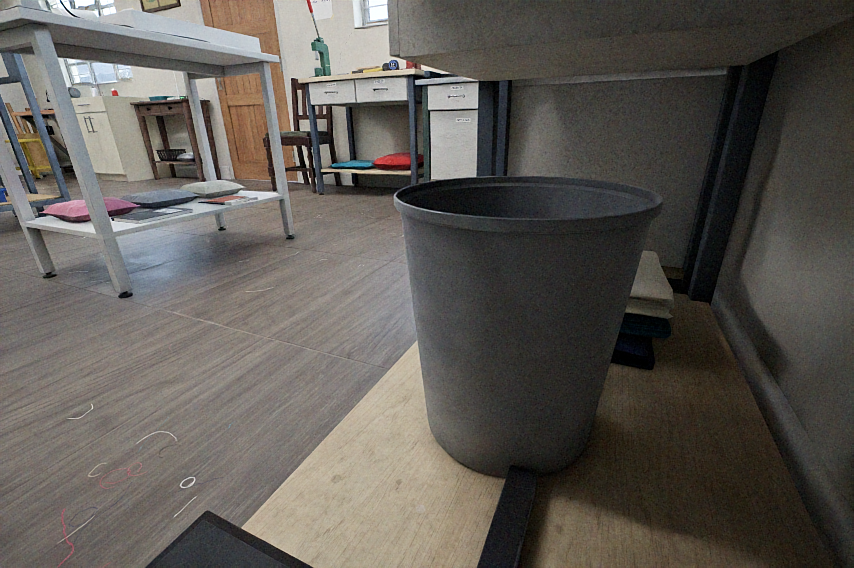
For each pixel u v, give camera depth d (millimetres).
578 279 324
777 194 679
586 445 477
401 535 376
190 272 1500
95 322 1120
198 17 3749
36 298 1292
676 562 348
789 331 568
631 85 899
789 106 683
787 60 721
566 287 325
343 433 503
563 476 436
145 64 1455
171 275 1473
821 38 603
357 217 2358
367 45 3153
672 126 893
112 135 4088
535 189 532
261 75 1663
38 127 2189
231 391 813
